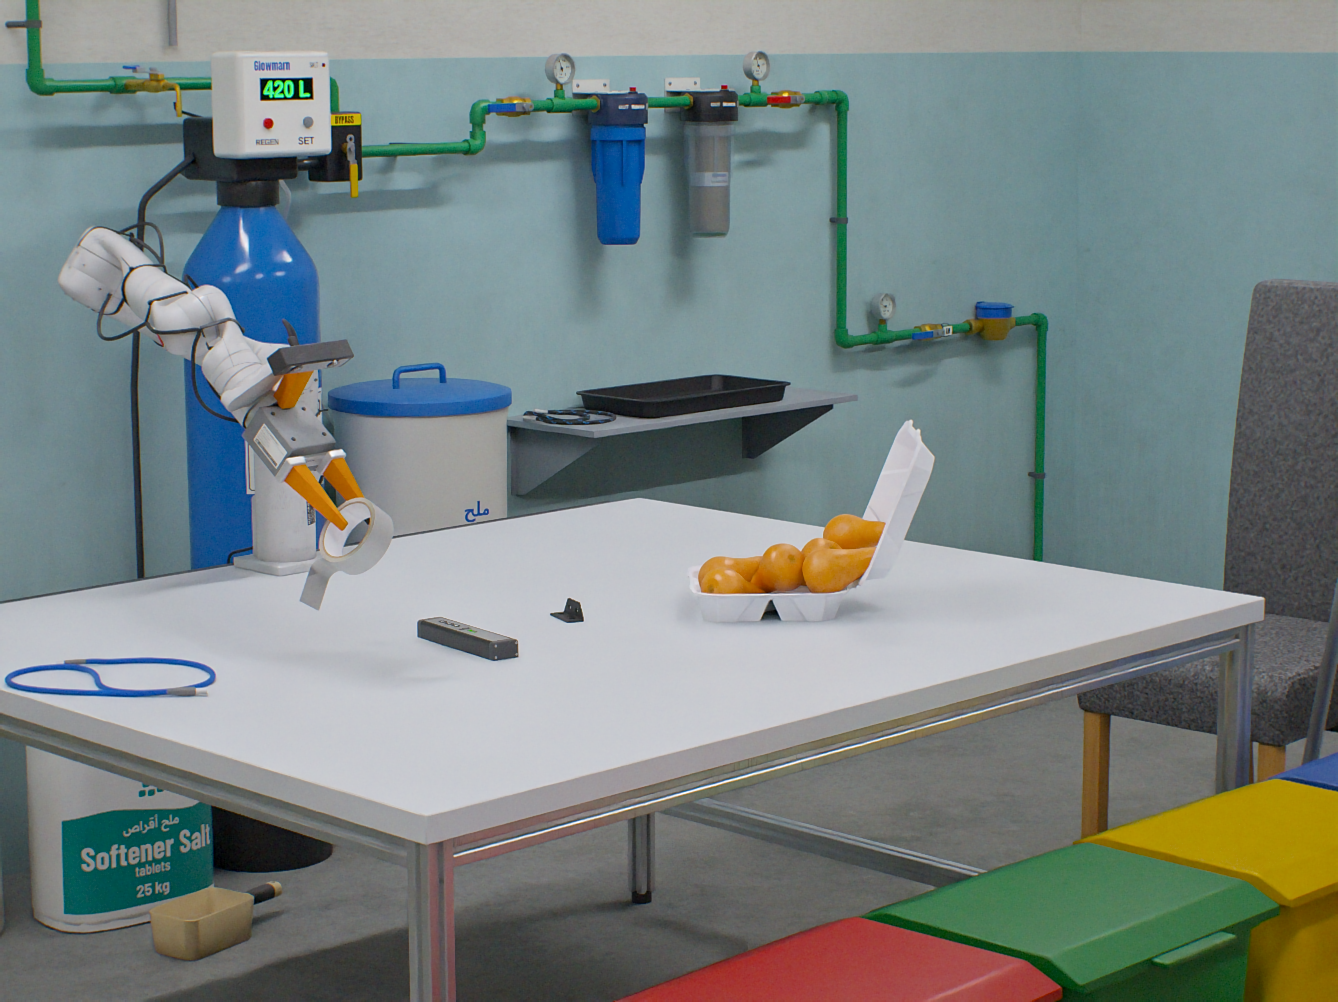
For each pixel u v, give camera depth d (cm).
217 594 409.8
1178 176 704.9
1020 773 588.2
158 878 490.3
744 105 622.8
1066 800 567.2
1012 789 575.7
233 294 502.3
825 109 655.1
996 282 708.0
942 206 689.4
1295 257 683.4
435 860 295.8
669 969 465.5
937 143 685.3
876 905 499.2
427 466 533.4
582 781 308.7
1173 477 717.2
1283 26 677.7
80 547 522.6
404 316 571.9
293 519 425.6
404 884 512.9
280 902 502.4
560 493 608.7
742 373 645.3
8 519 510.8
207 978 461.6
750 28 634.1
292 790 309.1
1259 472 517.2
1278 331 515.9
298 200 549.3
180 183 529.1
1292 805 372.3
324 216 554.4
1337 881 345.6
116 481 526.6
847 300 668.3
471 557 438.1
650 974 463.0
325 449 360.0
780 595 385.7
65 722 340.9
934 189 686.5
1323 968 349.5
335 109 541.1
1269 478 515.7
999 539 721.0
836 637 378.6
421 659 366.3
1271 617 512.8
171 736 326.3
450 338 581.3
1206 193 699.5
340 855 531.3
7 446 508.9
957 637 378.2
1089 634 379.6
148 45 520.4
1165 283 711.7
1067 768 592.0
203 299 365.2
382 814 298.0
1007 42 700.2
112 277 388.5
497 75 582.1
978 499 712.9
